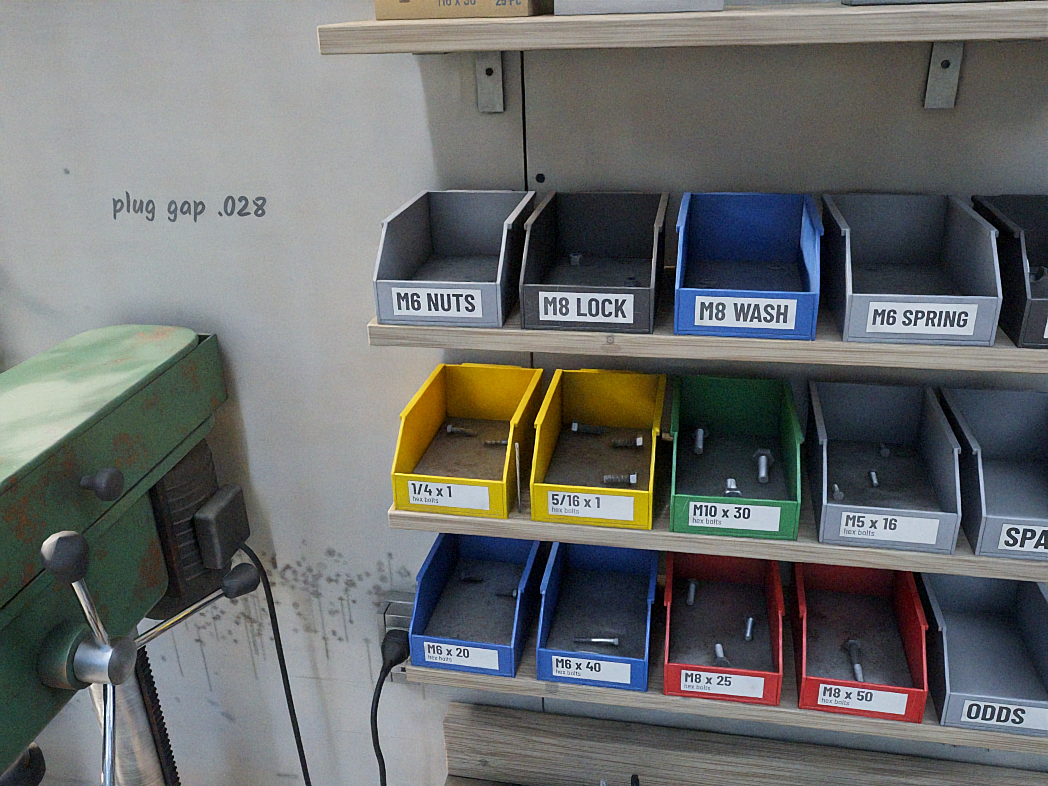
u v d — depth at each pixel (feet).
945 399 2.658
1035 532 2.290
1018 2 1.944
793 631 2.922
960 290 2.363
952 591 3.003
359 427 3.283
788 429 2.642
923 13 1.776
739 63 2.542
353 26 1.995
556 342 2.319
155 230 3.111
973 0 2.020
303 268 3.063
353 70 2.756
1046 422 2.711
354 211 2.943
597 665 2.736
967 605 3.014
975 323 2.109
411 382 3.165
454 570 3.263
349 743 3.968
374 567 3.536
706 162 2.670
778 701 2.667
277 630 3.405
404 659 3.376
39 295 3.311
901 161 2.567
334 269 3.042
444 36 1.966
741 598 3.065
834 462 2.720
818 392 2.811
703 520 2.458
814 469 2.600
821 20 1.815
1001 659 2.812
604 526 2.532
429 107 2.758
